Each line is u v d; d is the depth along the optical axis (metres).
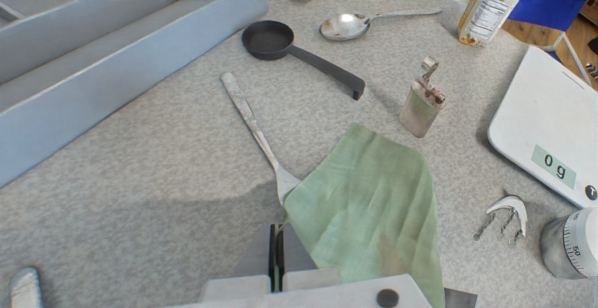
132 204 0.145
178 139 0.175
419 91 0.217
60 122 0.133
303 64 0.249
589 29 2.962
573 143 0.312
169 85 0.190
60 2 0.179
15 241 0.113
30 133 0.121
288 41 0.250
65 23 0.155
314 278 0.077
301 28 0.270
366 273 0.167
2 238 0.111
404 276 0.077
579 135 0.324
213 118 0.192
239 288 0.065
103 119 0.157
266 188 0.185
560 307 0.222
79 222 0.129
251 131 0.192
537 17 1.644
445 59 0.327
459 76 0.320
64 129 0.136
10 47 0.135
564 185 0.273
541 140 0.292
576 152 0.306
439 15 0.370
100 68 0.140
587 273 0.203
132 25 0.196
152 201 0.151
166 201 0.154
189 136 0.179
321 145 0.218
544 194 0.280
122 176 0.149
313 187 0.177
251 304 0.053
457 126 0.281
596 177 0.299
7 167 0.117
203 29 0.198
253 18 0.243
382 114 0.255
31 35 0.141
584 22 3.014
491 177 0.266
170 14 0.215
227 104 0.202
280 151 0.202
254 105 0.211
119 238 0.134
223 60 0.219
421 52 0.317
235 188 0.176
